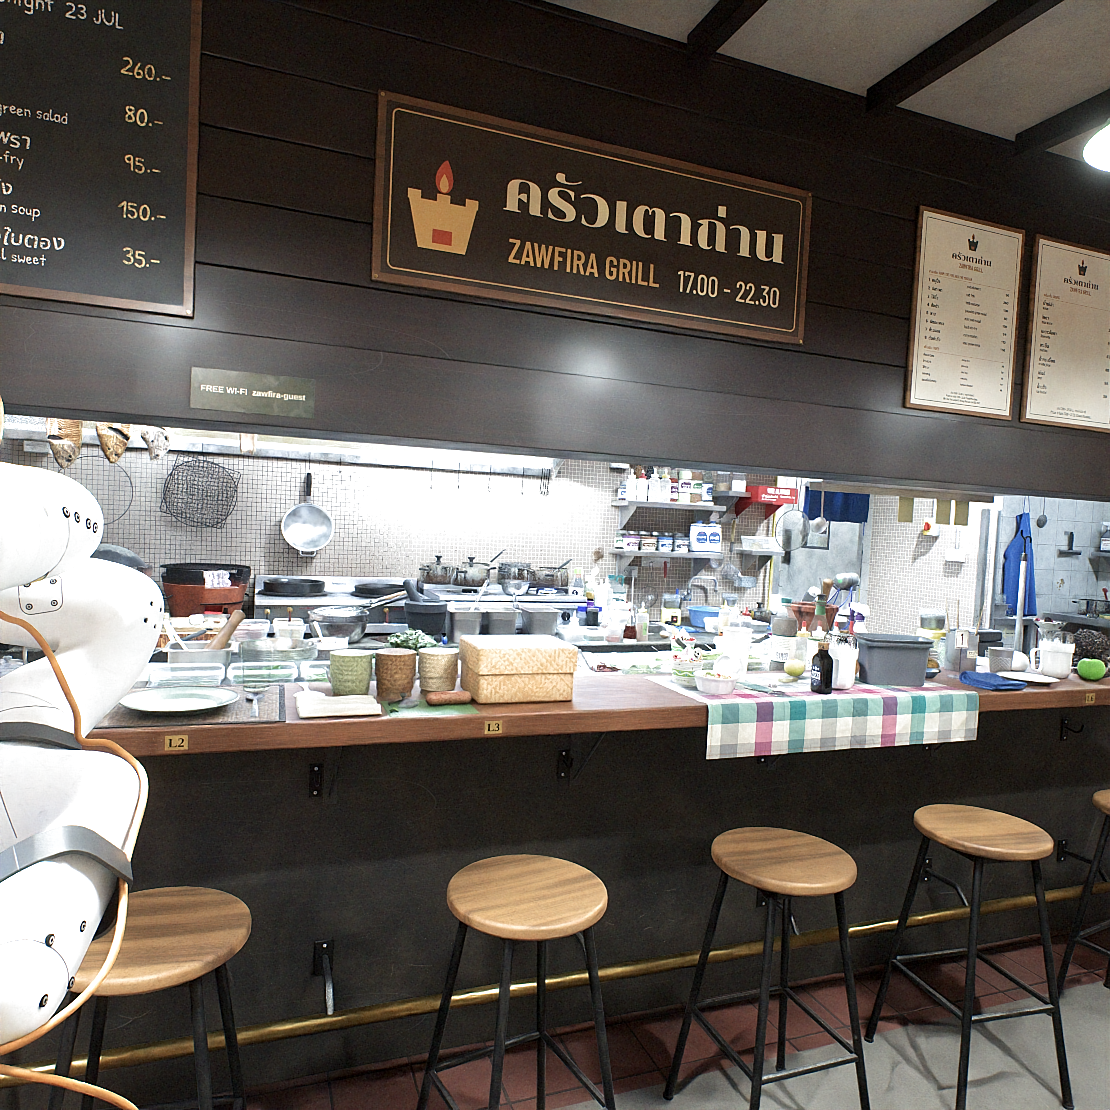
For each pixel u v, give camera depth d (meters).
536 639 2.016
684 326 2.180
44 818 0.537
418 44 1.900
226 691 1.762
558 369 2.075
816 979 2.490
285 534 4.219
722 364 2.248
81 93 1.648
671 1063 2.067
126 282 1.698
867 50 2.144
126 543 4.024
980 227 2.540
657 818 2.262
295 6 1.801
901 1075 2.064
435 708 1.798
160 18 1.691
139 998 1.807
